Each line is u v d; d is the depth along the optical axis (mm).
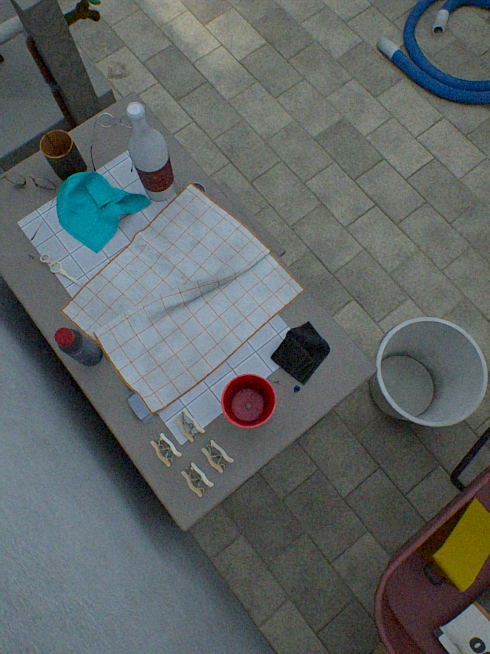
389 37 2027
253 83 1967
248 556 1497
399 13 2062
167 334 1117
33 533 630
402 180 1848
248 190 1835
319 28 2040
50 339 1117
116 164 1238
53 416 1065
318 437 1593
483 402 1624
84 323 1125
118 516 992
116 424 1066
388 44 1959
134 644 670
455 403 1447
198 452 1051
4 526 579
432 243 1778
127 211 1182
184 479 1036
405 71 1958
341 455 1578
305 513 1530
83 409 1369
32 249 1177
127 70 1981
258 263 1167
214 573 1432
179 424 1058
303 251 1769
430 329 1449
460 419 1323
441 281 1739
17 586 520
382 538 1511
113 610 683
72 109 1550
